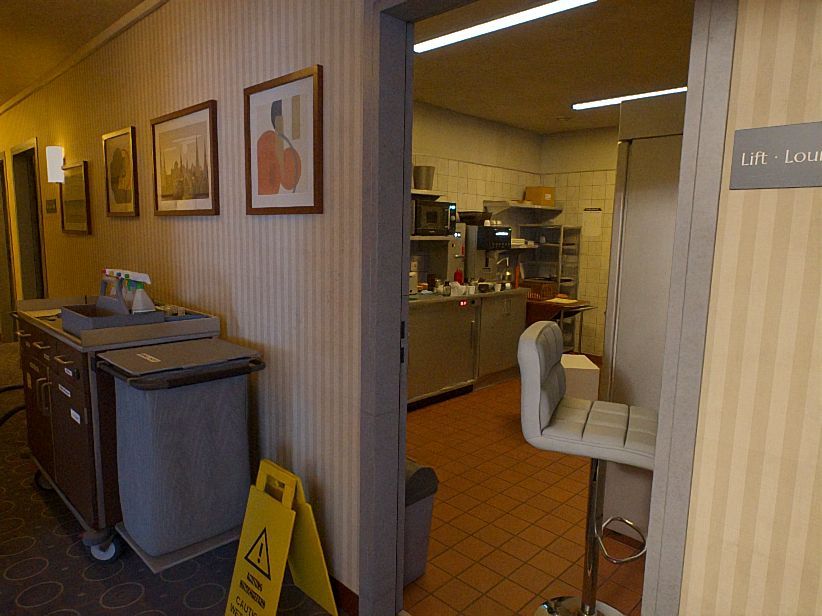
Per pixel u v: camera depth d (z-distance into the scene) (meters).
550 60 3.582
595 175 5.856
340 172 1.844
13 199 5.438
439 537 2.545
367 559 1.913
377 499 1.870
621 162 2.391
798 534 1.009
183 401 1.917
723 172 1.044
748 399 1.048
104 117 3.406
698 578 1.141
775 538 1.036
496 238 4.957
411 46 1.765
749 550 1.069
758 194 1.007
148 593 2.115
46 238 4.663
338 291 1.908
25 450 2.868
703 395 1.103
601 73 3.846
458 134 5.210
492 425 4.045
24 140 4.909
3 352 6.024
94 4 2.825
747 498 1.064
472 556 2.401
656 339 2.352
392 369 1.851
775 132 0.978
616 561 1.733
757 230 1.013
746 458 1.059
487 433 3.881
